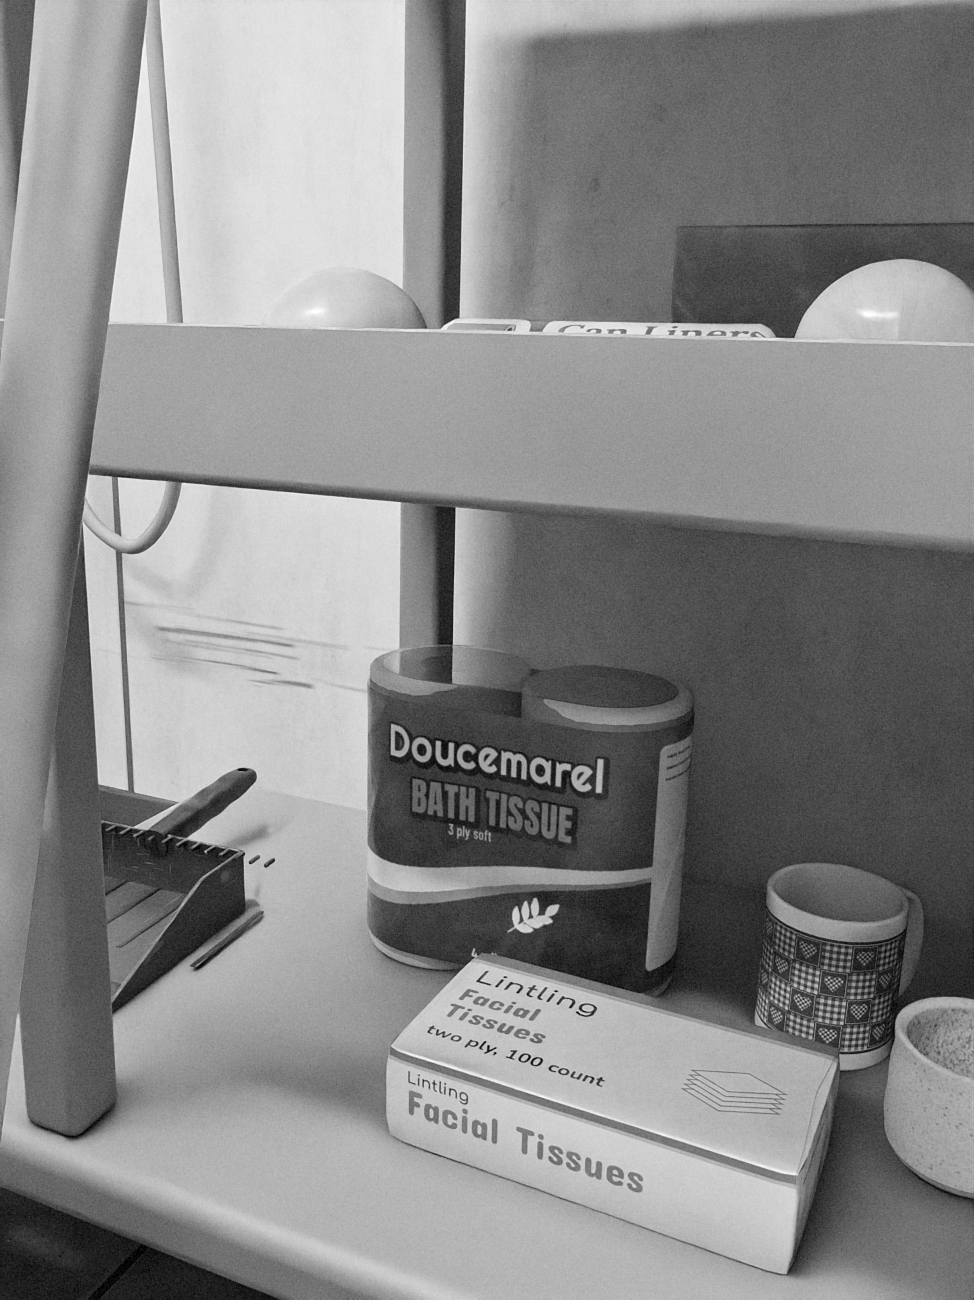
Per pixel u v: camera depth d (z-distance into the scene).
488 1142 0.592
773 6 0.825
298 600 1.098
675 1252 0.549
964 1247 0.557
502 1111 0.584
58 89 0.257
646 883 0.725
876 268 0.518
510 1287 0.526
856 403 0.373
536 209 0.925
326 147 0.986
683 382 0.394
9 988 0.342
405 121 0.855
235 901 0.846
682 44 0.855
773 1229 0.532
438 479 0.439
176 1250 0.579
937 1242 0.559
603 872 0.716
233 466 0.475
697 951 0.821
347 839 0.988
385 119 0.959
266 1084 0.663
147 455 0.491
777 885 0.725
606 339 0.402
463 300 0.966
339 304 0.555
